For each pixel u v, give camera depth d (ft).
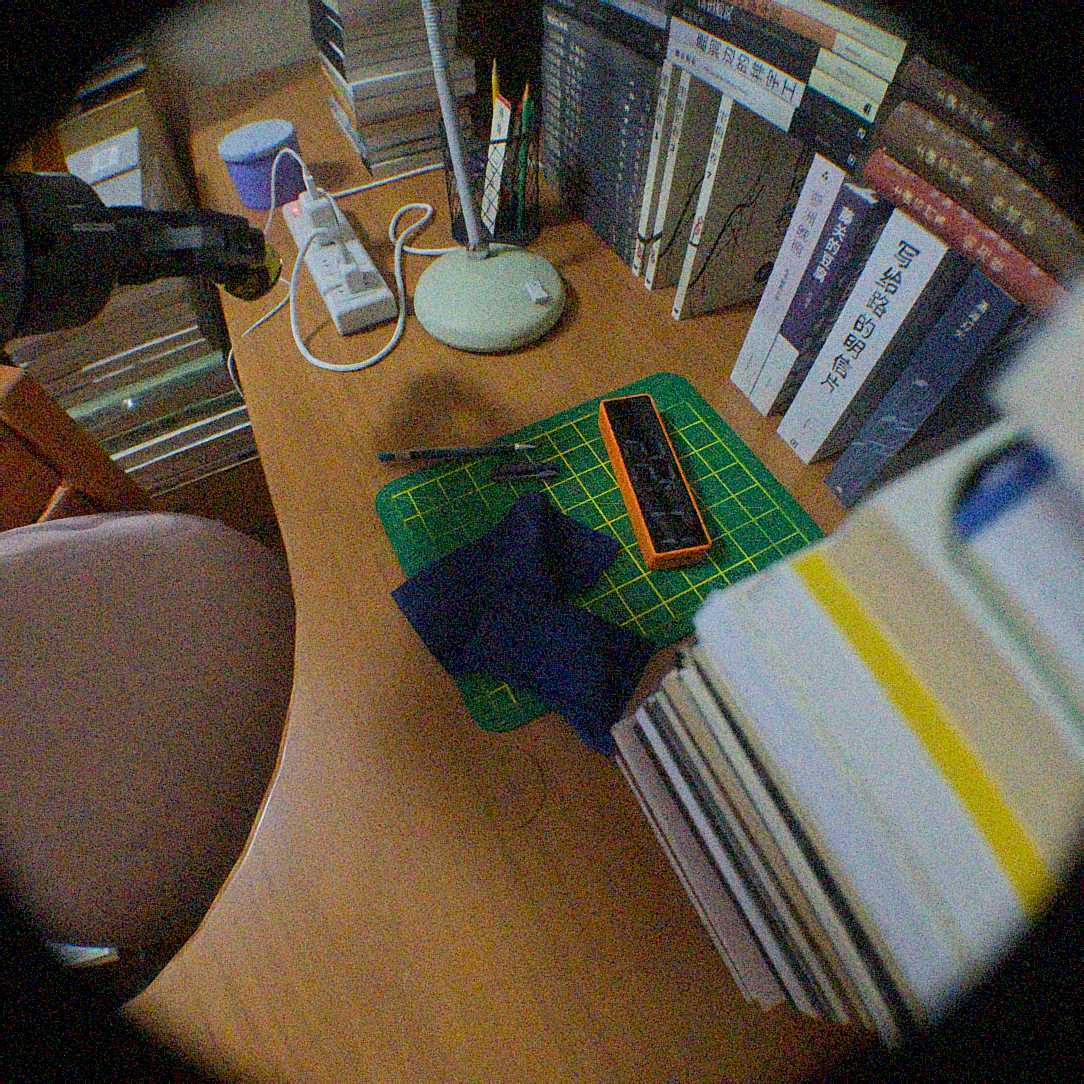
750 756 0.529
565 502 1.447
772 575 0.378
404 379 1.680
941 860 0.267
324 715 1.191
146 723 1.182
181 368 2.065
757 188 1.469
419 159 2.293
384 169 2.263
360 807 1.099
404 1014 0.915
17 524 1.213
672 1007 0.919
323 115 2.645
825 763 0.371
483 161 2.153
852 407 1.323
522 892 1.023
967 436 1.427
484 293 1.666
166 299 1.895
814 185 1.120
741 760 0.577
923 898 0.317
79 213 0.669
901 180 0.927
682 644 1.267
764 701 0.423
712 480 1.479
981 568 0.230
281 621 1.588
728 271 1.708
